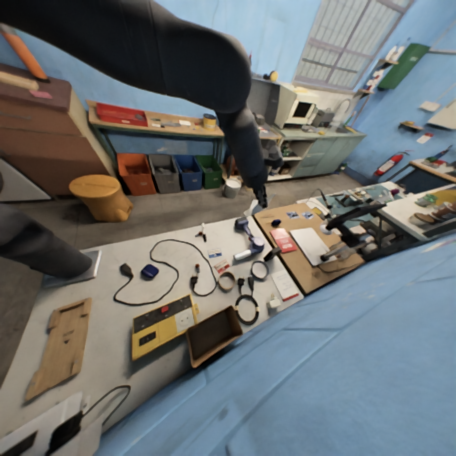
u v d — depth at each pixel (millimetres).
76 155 1460
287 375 183
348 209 1437
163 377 487
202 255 749
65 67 1433
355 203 1503
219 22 1555
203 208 2114
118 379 471
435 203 995
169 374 492
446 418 90
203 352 535
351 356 159
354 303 311
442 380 107
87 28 172
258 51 1809
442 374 111
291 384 161
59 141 1358
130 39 178
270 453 112
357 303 303
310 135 2323
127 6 172
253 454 118
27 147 1335
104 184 1481
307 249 899
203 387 297
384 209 860
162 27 182
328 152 2857
